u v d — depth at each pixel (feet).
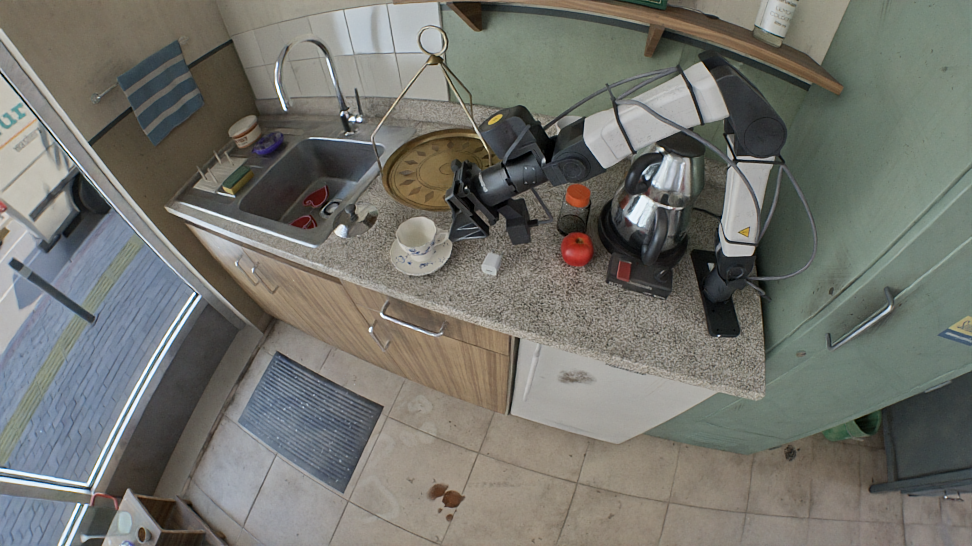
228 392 4.452
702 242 2.192
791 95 1.678
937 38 0.504
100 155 1.926
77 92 1.488
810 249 1.524
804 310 1.485
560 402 3.108
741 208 1.320
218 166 3.099
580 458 3.935
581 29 2.045
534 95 2.651
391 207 2.470
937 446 1.973
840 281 1.200
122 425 2.878
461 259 2.167
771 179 2.132
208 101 2.982
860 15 0.917
